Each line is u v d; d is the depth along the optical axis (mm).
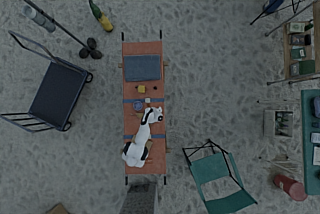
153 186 2016
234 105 2096
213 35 2118
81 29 2207
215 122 2106
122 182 2159
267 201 2064
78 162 2191
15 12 2257
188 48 2133
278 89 2071
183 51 2136
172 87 2138
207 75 2117
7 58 2256
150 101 1619
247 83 2091
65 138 2204
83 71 1900
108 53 2186
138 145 984
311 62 1631
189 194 2113
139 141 970
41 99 1923
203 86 2118
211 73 2115
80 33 2208
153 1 2162
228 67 2105
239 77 2097
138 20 2170
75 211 2187
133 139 1606
